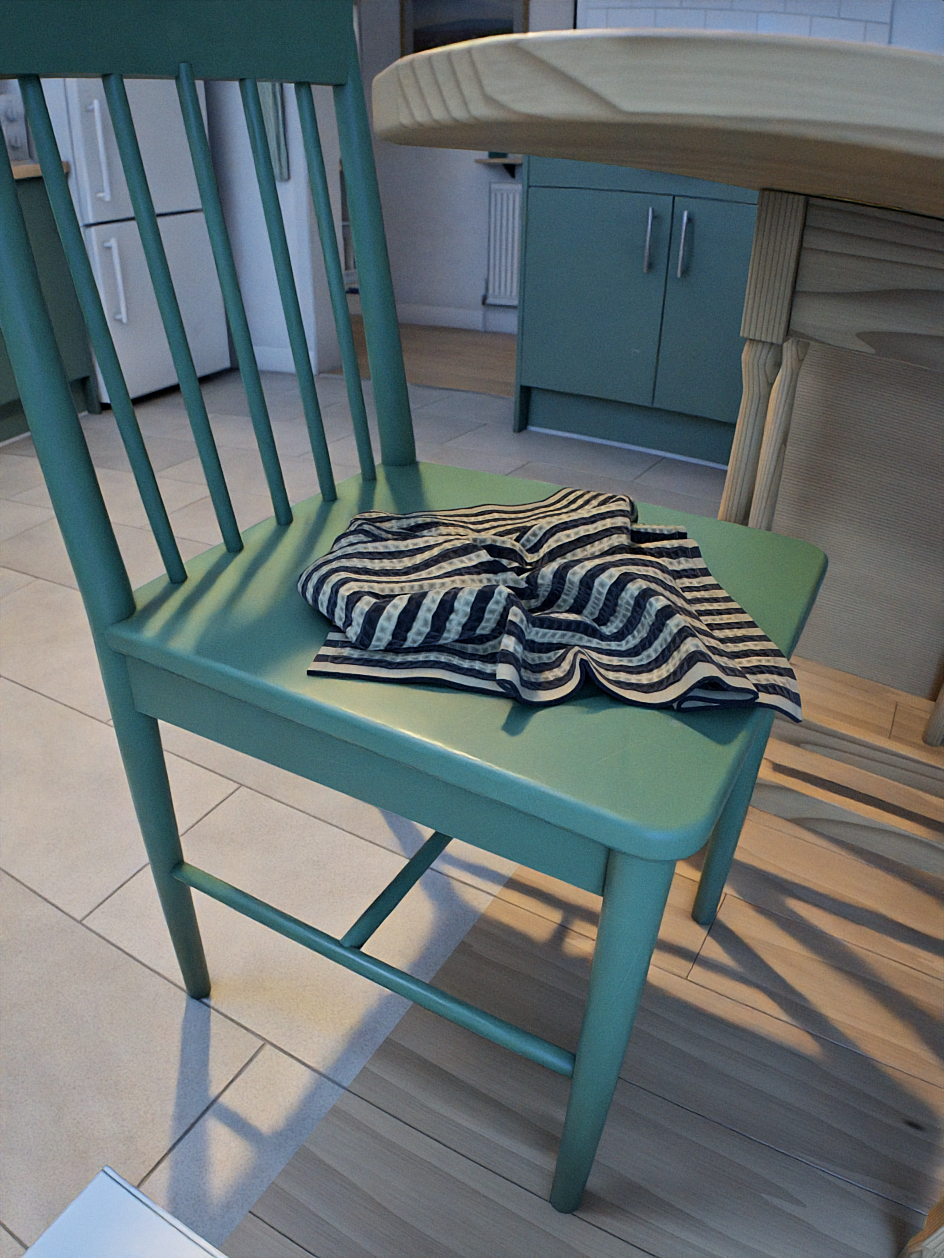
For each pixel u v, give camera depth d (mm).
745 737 431
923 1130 721
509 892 968
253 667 482
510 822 447
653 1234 662
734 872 991
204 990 846
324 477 679
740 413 697
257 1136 734
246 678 476
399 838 1038
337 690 462
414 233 3775
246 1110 754
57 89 1999
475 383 2931
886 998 842
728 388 1988
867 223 539
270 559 600
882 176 199
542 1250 655
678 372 2033
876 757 979
